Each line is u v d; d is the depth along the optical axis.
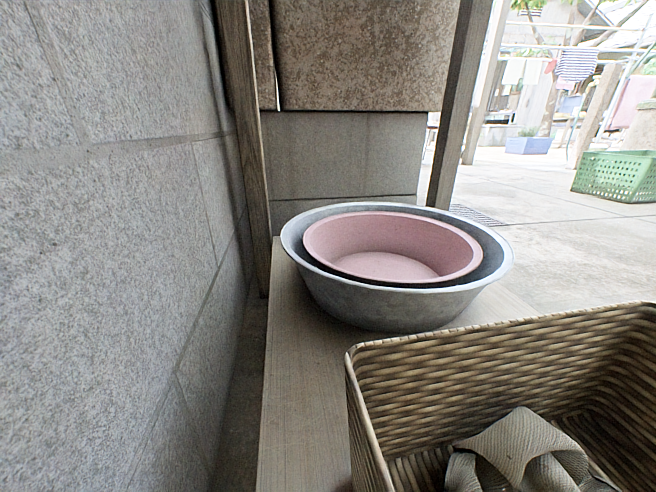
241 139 0.513
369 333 0.350
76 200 0.147
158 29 0.269
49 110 0.135
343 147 0.692
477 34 0.504
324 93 0.612
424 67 0.622
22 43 0.124
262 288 0.667
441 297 0.285
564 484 0.168
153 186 0.234
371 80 0.616
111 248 0.173
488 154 4.093
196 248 0.331
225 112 0.571
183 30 0.344
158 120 0.253
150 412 0.205
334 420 0.247
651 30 7.364
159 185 0.246
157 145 0.248
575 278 0.774
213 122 0.462
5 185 0.111
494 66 2.576
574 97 7.311
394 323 0.324
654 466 0.208
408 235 0.530
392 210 0.567
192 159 0.340
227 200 0.527
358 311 0.325
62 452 0.129
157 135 0.249
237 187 0.649
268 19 0.533
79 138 0.153
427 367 0.181
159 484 0.211
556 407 0.236
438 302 0.292
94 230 0.159
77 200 0.148
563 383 0.224
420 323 0.325
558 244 0.996
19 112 0.119
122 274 0.183
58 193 0.136
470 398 0.205
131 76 0.213
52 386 0.126
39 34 0.133
